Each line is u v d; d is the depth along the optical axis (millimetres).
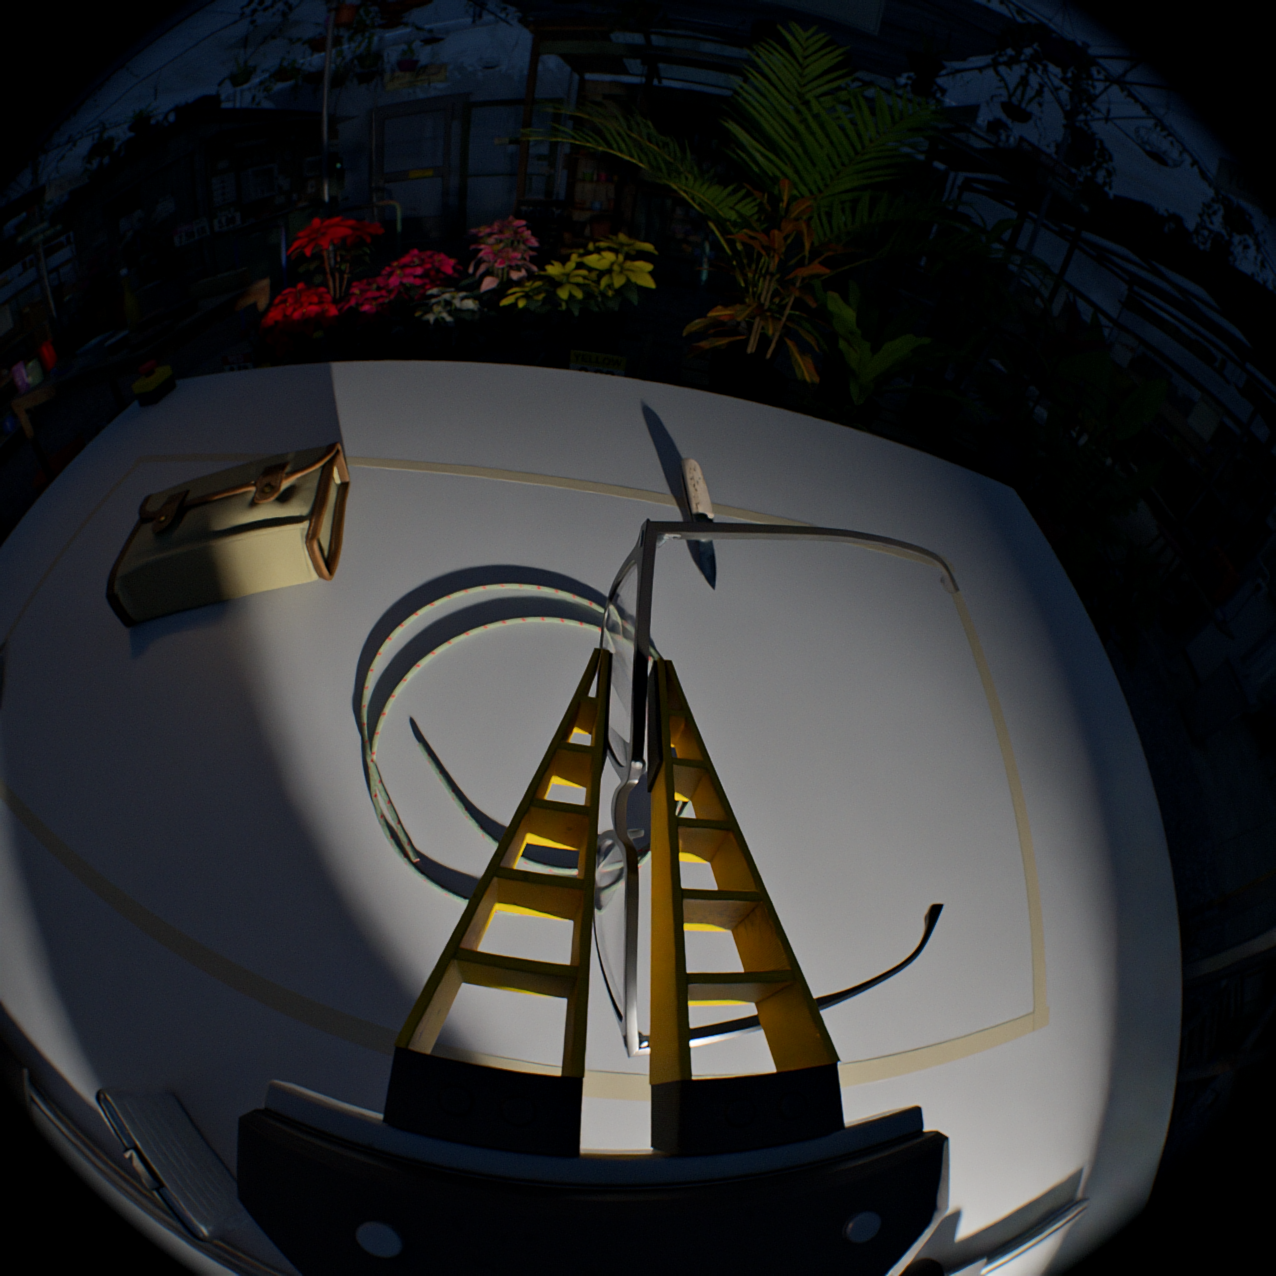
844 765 345
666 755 102
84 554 358
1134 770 367
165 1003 158
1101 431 3094
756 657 396
